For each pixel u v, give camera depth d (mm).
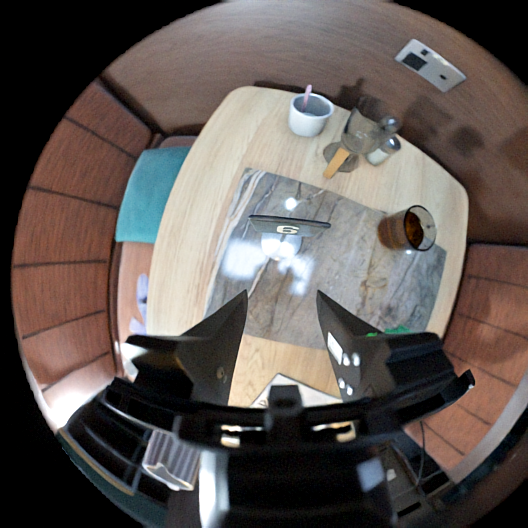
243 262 283
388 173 311
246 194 268
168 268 260
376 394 55
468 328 615
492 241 588
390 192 317
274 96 243
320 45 116
